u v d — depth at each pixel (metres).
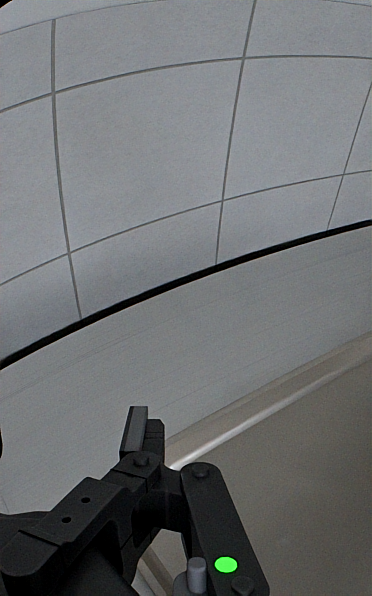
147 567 0.269
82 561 0.105
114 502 0.119
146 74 0.246
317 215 0.509
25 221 0.287
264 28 0.259
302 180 0.446
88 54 0.204
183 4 0.206
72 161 0.273
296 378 0.355
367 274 0.452
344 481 0.340
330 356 0.368
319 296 0.423
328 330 0.406
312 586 0.302
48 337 0.401
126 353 0.355
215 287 0.405
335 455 0.349
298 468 0.338
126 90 0.249
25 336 0.378
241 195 0.416
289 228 0.501
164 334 0.371
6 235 0.284
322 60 0.317
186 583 0.114
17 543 0.093
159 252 0.413
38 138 0.237
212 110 0.311
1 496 0.284
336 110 0.382
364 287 0.442
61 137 0.249
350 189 0.501
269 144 0.379
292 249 0.449
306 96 0.348
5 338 0.362
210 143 0.341
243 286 0.412
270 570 0.301
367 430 0.364
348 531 0.324
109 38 0.201
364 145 0.447
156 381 0.349
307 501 0.328
